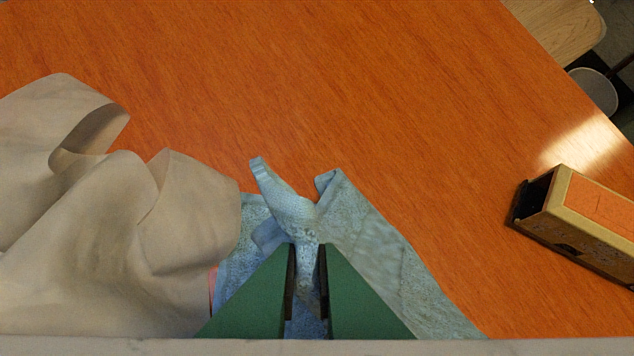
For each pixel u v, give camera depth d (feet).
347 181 1.152
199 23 1.381
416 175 1.274
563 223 1.074
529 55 1.490
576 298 1.194
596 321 1.177
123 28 1.342
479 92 1.408
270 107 1.300
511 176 1.309
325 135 1.287
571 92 1.453
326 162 1.256
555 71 1.478
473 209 1.256
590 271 1.228
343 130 1.300
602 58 4.401
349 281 0.384
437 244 1.205
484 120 1.371
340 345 0.199
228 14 1.406
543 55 1.498
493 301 1.165
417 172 1.278
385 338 0.299
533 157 1.343
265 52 1.369
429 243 1.204
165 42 1.341
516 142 1.355
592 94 4.157
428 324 0.721
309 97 1.328
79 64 1.280
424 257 1.188
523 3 3.205
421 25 1.481
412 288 0.859
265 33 1.395
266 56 1.364
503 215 1.260
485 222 1.245
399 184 1.258
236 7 1.420
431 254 1.193
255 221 1.156
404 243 1.064
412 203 1.241
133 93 1.266
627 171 1.365
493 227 1.243
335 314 0.329
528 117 1.395
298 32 1.411
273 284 0.375
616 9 4.018
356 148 1.283
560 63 3.053
